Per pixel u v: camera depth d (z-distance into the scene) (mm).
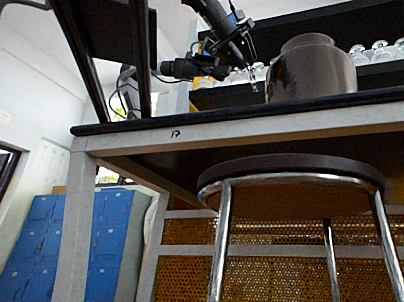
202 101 1186
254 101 1175
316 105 527
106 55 480
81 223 632
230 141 581
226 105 1209
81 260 627
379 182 443
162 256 900
